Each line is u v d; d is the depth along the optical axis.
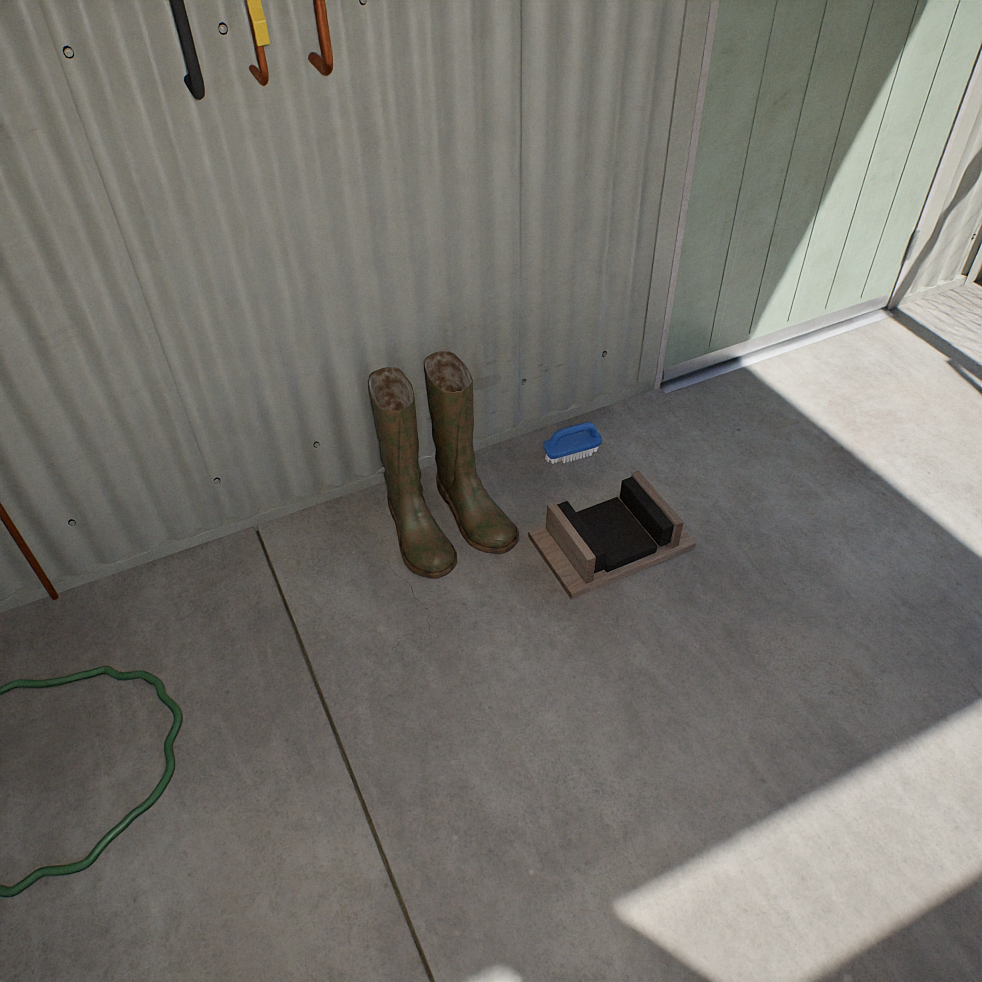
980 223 2.507
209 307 1.586
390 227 1.650
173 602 1.820
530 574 1.859
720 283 2.151
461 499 1.916
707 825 1.463
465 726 1.603
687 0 1.596
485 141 1.613
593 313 2.026
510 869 1.416
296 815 1.487
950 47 1.973
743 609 1.783
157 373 1.612
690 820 1.470
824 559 1.875
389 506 1.978
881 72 1.932
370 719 1.617
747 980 1.293
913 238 2.372
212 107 1.353
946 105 2.097
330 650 1.728
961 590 1.808
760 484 2.041
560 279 1.923
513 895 1.387
